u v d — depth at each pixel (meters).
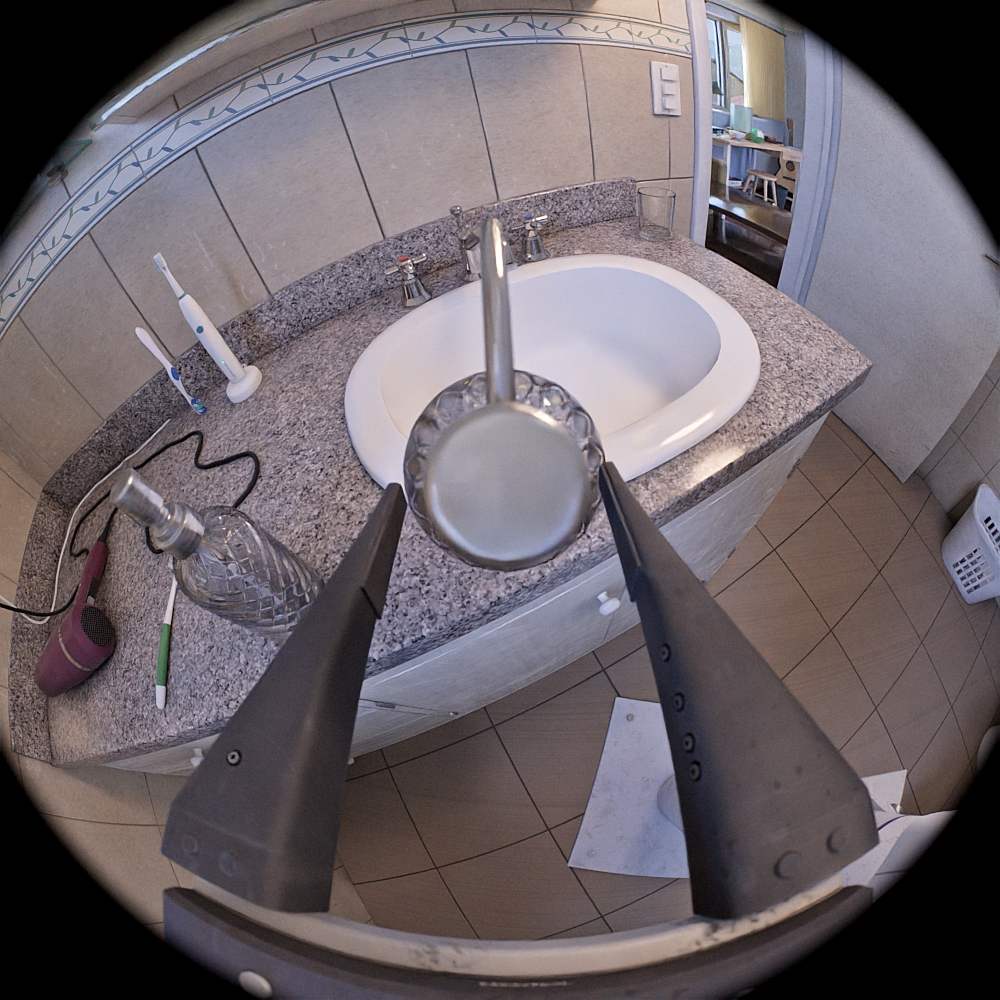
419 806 0.843
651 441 0.325
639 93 0.432
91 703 0.268
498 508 0.055
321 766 0.058
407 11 0.231
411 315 0.503
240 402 0.501
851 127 0.457
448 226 0.540
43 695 0.265
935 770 0.448
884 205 0.562
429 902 0.666
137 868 0.225
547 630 0.526
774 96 1.857
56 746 0.225
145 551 0.382
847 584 0.925
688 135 0.523
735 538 0.745
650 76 0.401
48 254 0.217
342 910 0.577
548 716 0.942
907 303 0.698
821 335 0.385
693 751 0.051
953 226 0.353
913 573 0.853
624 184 0.576
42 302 0.257
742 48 1.387
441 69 0.333
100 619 0.296
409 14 0.237
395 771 0.907
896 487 1.034
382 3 0.196
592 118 0.464
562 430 0.054
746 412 0.338
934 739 0.517
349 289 0.552
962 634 0.649
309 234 0.468
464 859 0.744
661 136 0.518
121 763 0.332
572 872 0.683
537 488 0.054
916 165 0.340
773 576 1.011
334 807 0.057
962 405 0.632
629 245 0.558
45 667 0.227
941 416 0.743
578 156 0.523
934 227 0.429
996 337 0.387
